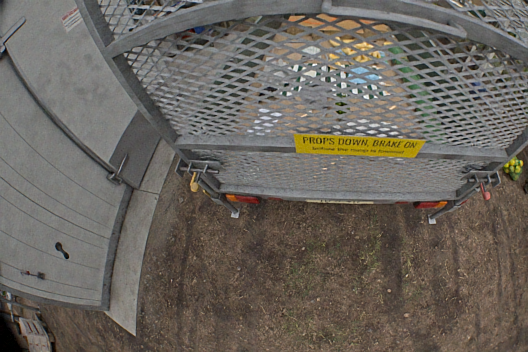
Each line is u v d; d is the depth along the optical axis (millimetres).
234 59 917
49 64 351
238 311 959
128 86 313
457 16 191
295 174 695
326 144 477
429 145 495
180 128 499
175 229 1233
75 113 672
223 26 2808
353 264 1140
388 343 828
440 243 1171
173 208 1325
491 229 1172
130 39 220
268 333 890
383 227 1266
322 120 456
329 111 430
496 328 710
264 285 1066
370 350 813
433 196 779
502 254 1043
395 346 811
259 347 829
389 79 343
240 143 504
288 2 211
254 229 1270
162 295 942
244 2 207
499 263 1008
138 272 996
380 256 1159
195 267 1094
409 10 204
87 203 831
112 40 227
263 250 1192
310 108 425
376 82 353
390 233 1241
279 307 991
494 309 810
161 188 1410
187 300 955
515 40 188
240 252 1178
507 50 205
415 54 292
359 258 1159
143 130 1434
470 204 1308
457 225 1228
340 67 333
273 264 1144
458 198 779
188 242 1190
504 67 262
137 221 1229
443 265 1082
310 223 1293
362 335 878
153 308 867
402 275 1078
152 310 856
